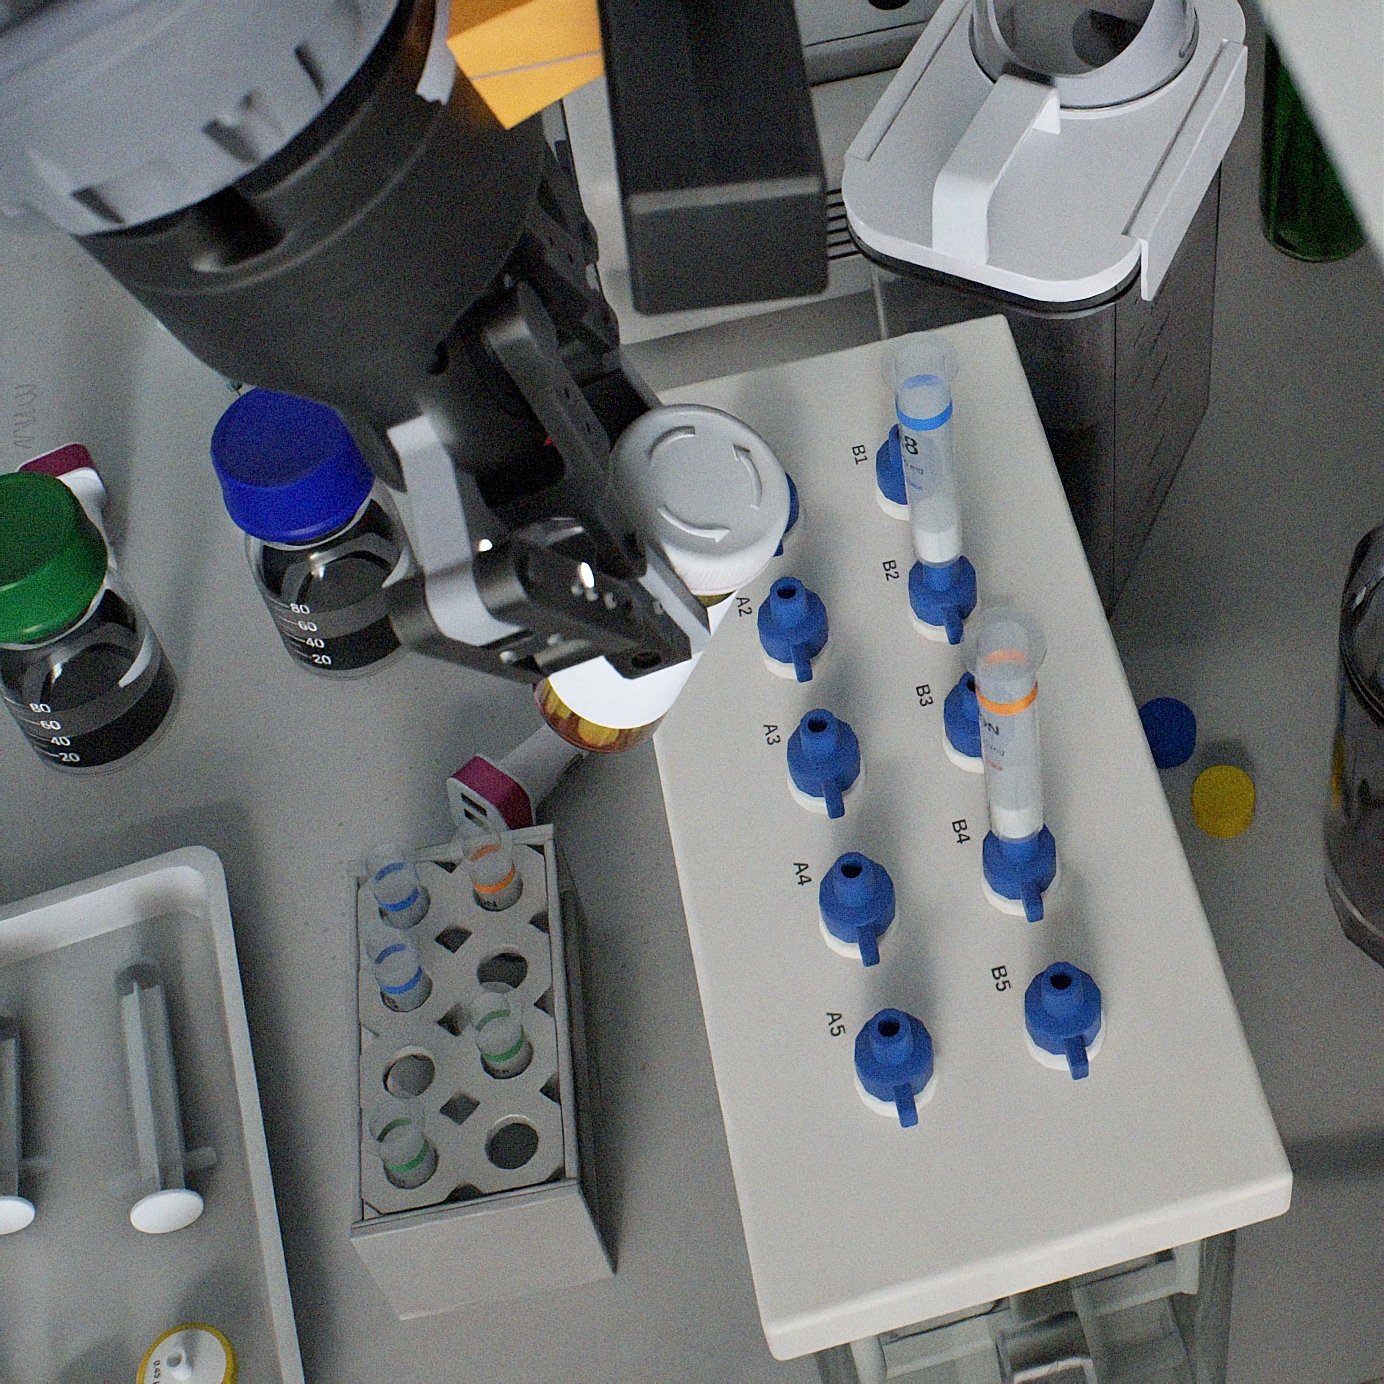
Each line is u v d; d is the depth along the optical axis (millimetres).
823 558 664
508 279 439
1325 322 976
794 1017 577
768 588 658
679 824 611
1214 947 588
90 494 903
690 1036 780
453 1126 696
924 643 646
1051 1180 550
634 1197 745
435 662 875
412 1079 739
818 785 605
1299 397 950
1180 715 844
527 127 398
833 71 926
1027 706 536
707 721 631
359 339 383
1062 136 768
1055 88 754
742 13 359
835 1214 545
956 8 809
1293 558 900
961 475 683
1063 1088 564
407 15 365
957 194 723
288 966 797
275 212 358
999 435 692
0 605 772
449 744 852
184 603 893
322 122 358
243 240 365
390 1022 717
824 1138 557
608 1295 725
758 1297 535
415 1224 677
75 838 828
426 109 369
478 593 399
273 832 830
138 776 844
